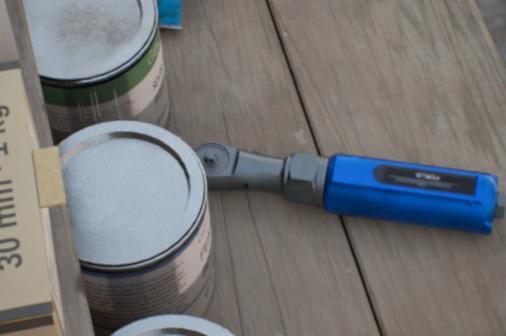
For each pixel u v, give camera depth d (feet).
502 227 3.257
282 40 3.592
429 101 3.462
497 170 3.344
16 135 2.159
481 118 3.429
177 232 2.828
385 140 3.403
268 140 3.414
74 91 3.084
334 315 3.145
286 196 3.236
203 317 3.149
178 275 2.911
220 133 3.431
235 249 3.248
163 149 2.962
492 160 3.360
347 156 3.214
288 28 3.605
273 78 3.518
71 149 2.953
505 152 3.371
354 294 3.173
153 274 2.847
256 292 3.184
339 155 3.216
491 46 3.550
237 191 3.336
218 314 3.157
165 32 3.612
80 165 2.947
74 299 2.257
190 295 3.016
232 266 3.224
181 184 2.912
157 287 2.895
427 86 3.488
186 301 3.017
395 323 3.129
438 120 3.430
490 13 7.199
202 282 3.041
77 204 2.894
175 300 2.979
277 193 3.267
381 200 3.175
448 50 3.548
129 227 2.859
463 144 3.388
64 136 3.235
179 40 3.596
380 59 3.540
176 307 3.004
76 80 3.321
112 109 3.166
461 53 3.541
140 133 2.968
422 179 3.163
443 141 3.395
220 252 3.245
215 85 3.512
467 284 3.177
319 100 3.476
